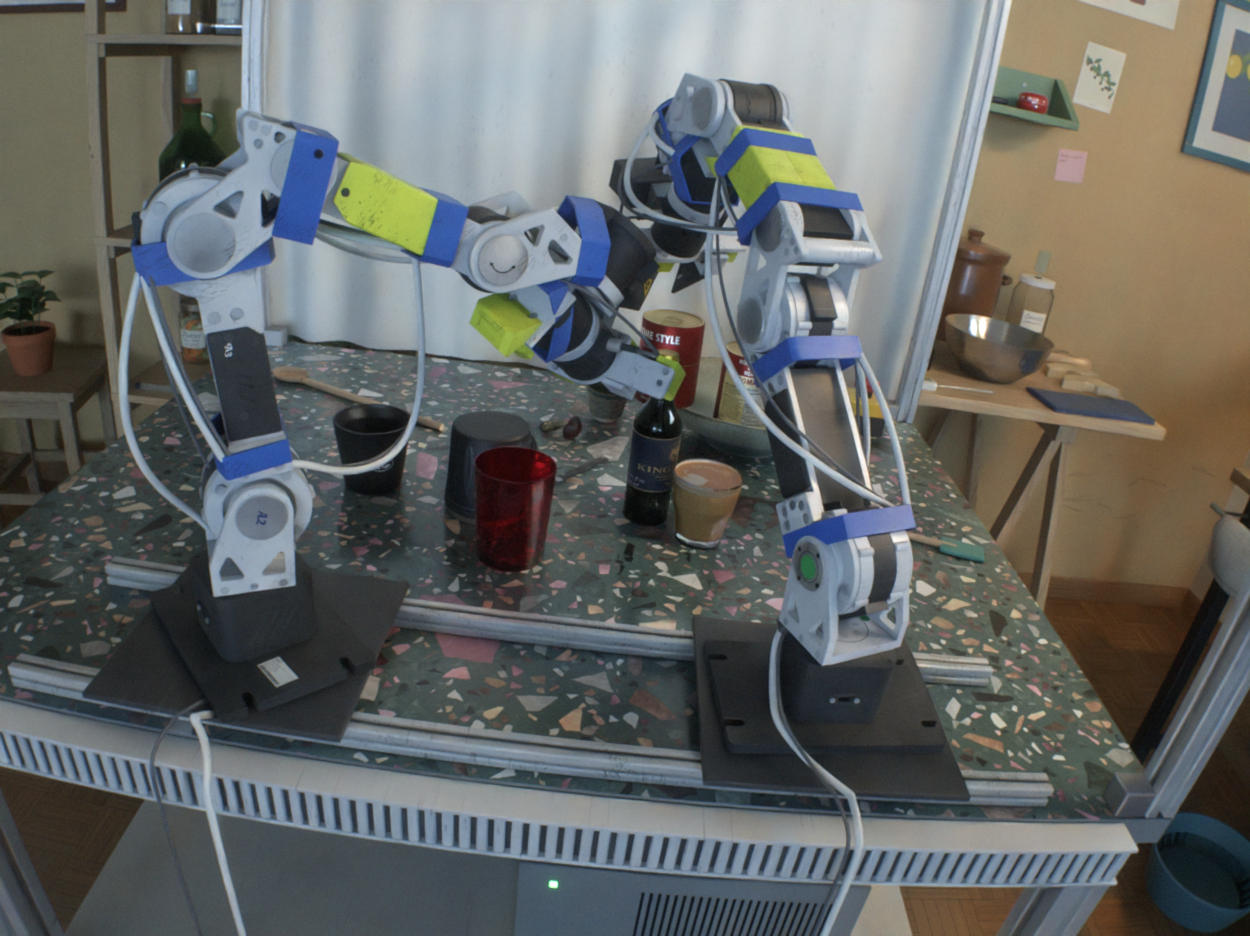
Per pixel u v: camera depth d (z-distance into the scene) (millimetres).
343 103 1239
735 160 669
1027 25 1754
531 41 1190
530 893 955
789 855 587
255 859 1047
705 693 675
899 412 1386
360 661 641
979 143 1195
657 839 580
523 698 681
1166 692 1566
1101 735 714
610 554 902
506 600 802
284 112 1244
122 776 569
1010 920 750
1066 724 725
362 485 938
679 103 733
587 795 600
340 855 1080
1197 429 2185
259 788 567
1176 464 2233
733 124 677
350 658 642
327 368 1287
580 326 658
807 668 623
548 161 1269
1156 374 2117
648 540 938
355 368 1301
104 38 1457
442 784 590
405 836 589
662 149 748
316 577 747
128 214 1953
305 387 1208
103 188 1593
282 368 1238
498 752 600
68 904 1140
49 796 1317
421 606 744
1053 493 1655
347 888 1034
